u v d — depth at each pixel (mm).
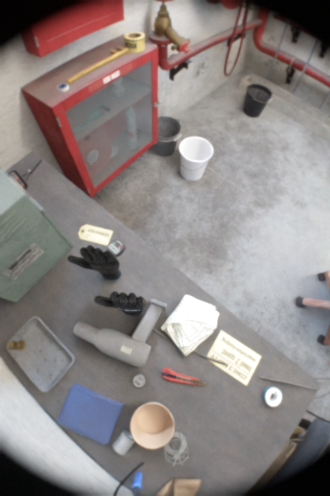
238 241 1783
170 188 1954
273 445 584
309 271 1706
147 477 548
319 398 1362
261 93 2268
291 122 2363
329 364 1447
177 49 1254
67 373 648
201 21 1586
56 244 711
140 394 635
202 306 702
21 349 661
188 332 672
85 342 685
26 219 546
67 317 711
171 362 672
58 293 738
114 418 592
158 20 1160
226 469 559
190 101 2300
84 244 807
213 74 2284
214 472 556
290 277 1683
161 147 1960
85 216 850
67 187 898
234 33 1670
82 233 821
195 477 550
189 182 1984
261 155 2141
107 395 631
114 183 1956
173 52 1624
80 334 643
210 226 1826
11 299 686
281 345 1496
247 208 1902
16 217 511
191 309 690
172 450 577
